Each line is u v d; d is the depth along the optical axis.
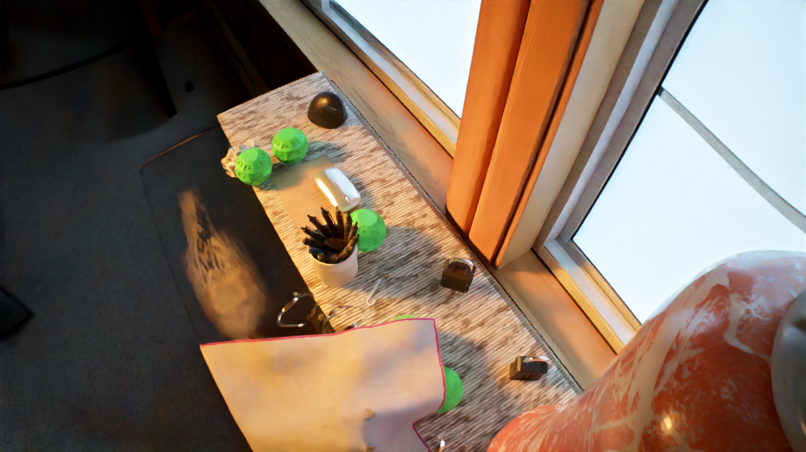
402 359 0.688
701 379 0.193
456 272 0.769
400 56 1.116
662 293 0.695
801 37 0.363
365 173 0.942
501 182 0.704
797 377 0.163
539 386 0.727
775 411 0.172
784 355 0.171
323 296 0.799
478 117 0.671
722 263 0.252
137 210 1.766
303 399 0.678
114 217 1.741
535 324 0.836
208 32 2.448
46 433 1.271
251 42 1.898
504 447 0.625
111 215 1.746
